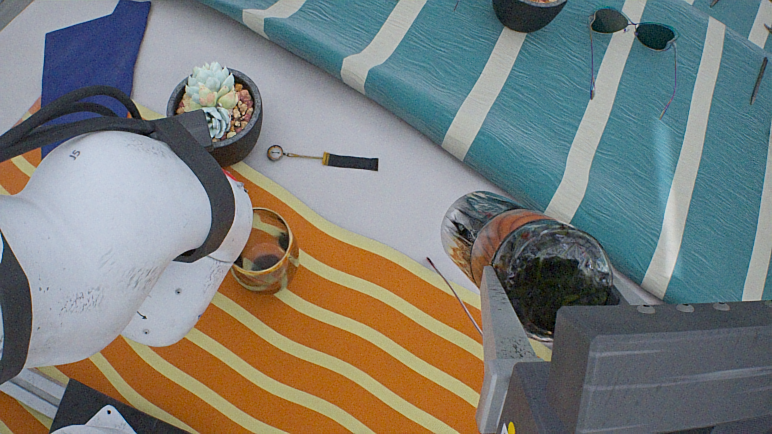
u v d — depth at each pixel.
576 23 0.864
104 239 0.240
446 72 0.808
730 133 0.816
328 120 0.775
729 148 0.806
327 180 0.744
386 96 0.743
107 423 0.568
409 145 0.770
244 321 0.671
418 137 0.775
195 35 0.813
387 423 0.641
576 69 0.831
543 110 0.798
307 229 0.716
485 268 0.324
